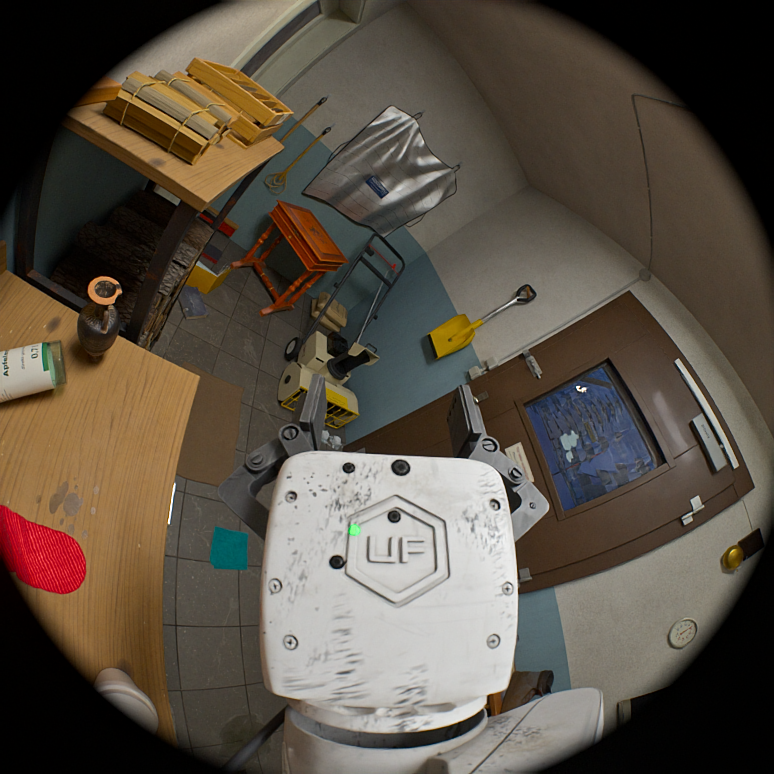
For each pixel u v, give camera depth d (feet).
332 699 0.165
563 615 2.567
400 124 4.855
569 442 3.571
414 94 4.320
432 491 0.346
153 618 0.788
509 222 6.231
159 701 0.508
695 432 2.188
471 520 0.320
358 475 0.356
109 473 0.986
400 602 0.246
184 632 2.237
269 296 7.161
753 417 1.634
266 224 6.672
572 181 4.064
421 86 4.149
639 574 2.163
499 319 5.393
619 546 2.454
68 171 0.763
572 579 2.667
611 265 3.999
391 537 0.298
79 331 0.861
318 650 0.201
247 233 6.760
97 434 1.006
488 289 5.886
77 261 1.371
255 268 6.802
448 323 5.979
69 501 0.742
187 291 4.809
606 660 1.807
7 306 0.634
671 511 2.112
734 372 2.003
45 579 0.456
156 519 1.092
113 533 0.866
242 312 6.077
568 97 2.192
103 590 0.674
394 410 6.319
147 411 1.315
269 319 6.760
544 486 3.471
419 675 0.186
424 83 4.084
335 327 8.724
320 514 0.314
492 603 0.245
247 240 6.933
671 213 2.049
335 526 0.304
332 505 0.323
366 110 4.601
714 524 1.675
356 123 4.850
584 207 4.356
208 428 4.194
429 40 3.142
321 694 0.168
